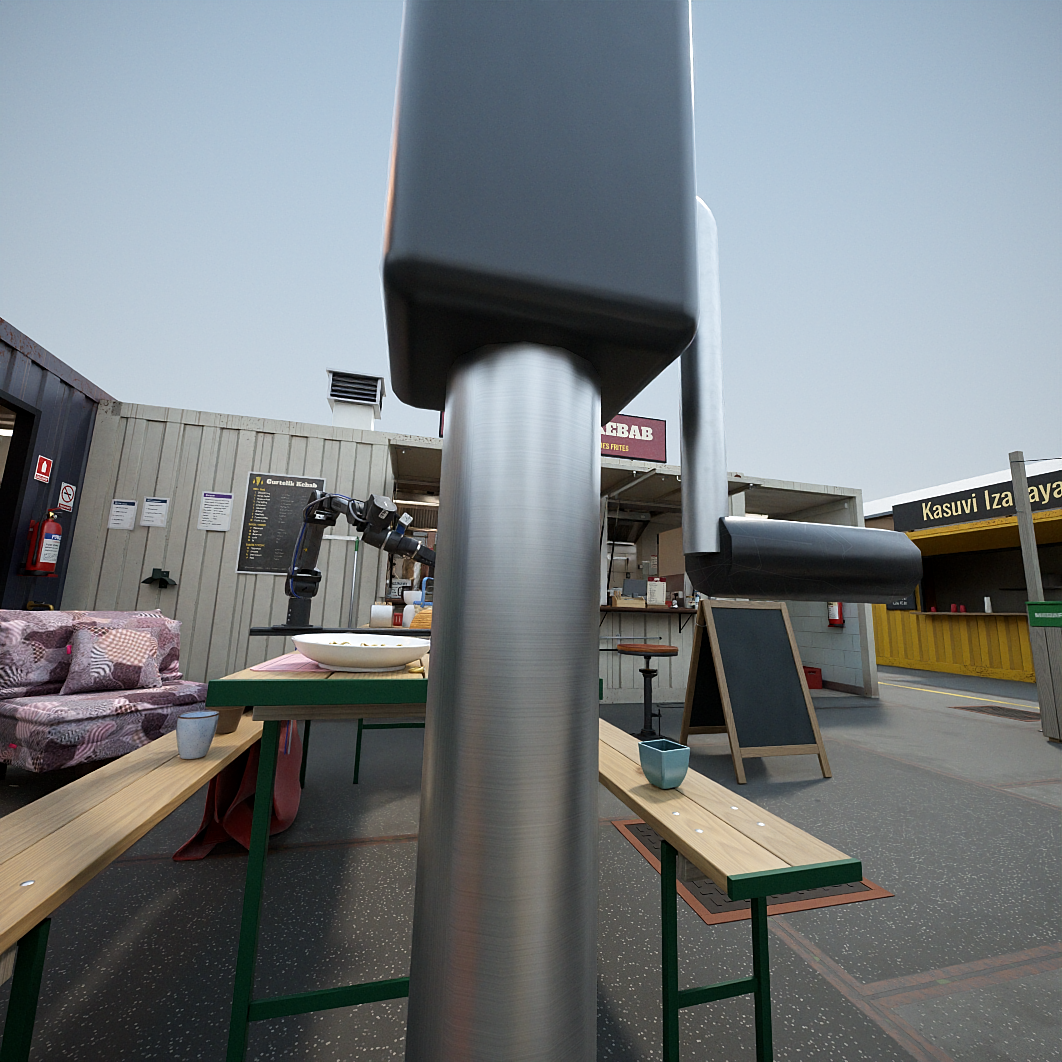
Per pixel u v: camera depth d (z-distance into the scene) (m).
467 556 0.095
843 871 0.767
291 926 1.279
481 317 0.092
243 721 1.587
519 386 0.098
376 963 1.156
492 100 0.093
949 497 8.496
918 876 1.621
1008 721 4.268
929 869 1.669
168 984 1.070
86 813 0.870
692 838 0.846
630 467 3.900
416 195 0.086
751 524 0.119
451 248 0.086
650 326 0.097
